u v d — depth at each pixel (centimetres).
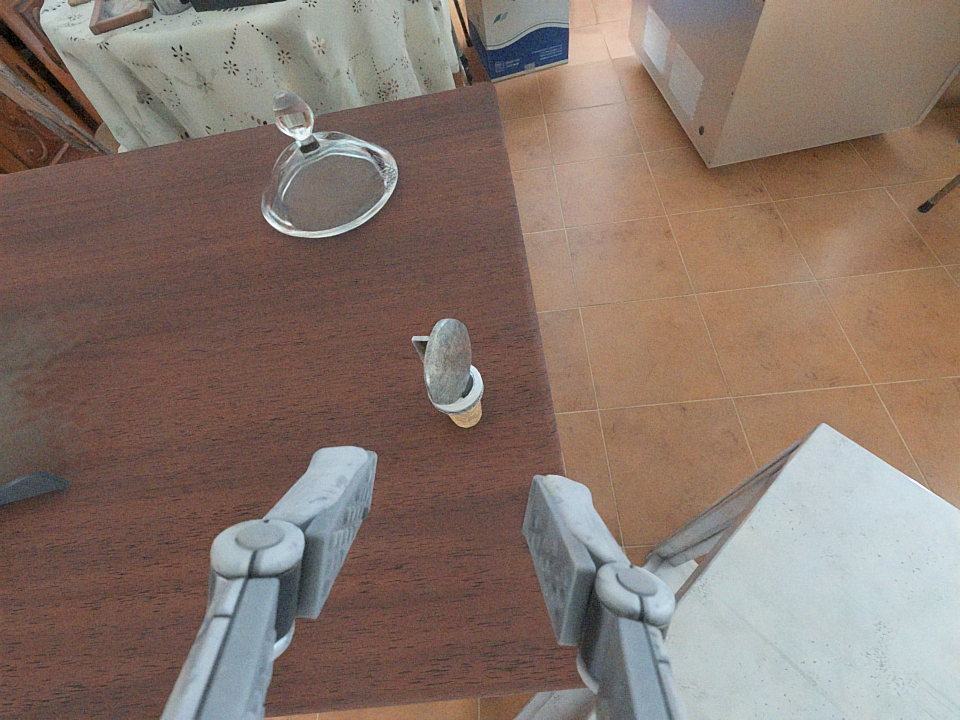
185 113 95.7
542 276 139.2
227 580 5.8
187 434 27.1
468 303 29.3
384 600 21.0
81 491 26.1
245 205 37.9
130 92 93.3
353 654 20.0
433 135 39.3
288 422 26.6
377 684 19.3
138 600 22.5
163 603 22.3
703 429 108.3
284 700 19.5
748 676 28.2
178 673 20.6
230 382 28.6
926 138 146.8
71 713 20.4
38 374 31.2
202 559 23.1
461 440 24.5
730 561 31.5
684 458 105.4
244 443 26.2
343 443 25.4
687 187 150.2
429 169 37.0
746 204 143.0
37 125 176.2
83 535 24.7
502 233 32.1
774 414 107.8
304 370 28.3
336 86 94.7
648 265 135.8
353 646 20.2
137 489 25.7
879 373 109.4
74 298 34.8
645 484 103.6
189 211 38.5
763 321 120.9
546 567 8.4
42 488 25.7
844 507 32.2
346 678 19.6
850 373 110.4
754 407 109.3
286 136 42.5
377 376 27.4
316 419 26.4
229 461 25.8
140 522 24.6
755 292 125.9
